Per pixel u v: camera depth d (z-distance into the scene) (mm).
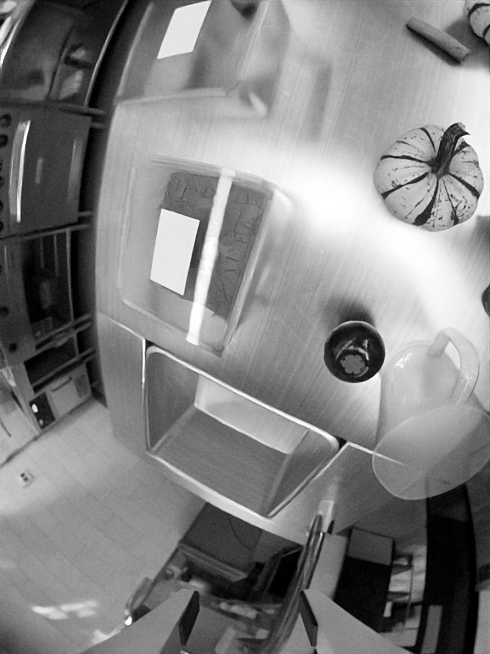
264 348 358
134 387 537
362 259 262
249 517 604
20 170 830
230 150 265
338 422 359
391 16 107
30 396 1538
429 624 425
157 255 239
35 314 1946
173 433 733
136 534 1479
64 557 1057
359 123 200
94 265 1765
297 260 292
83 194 1542
